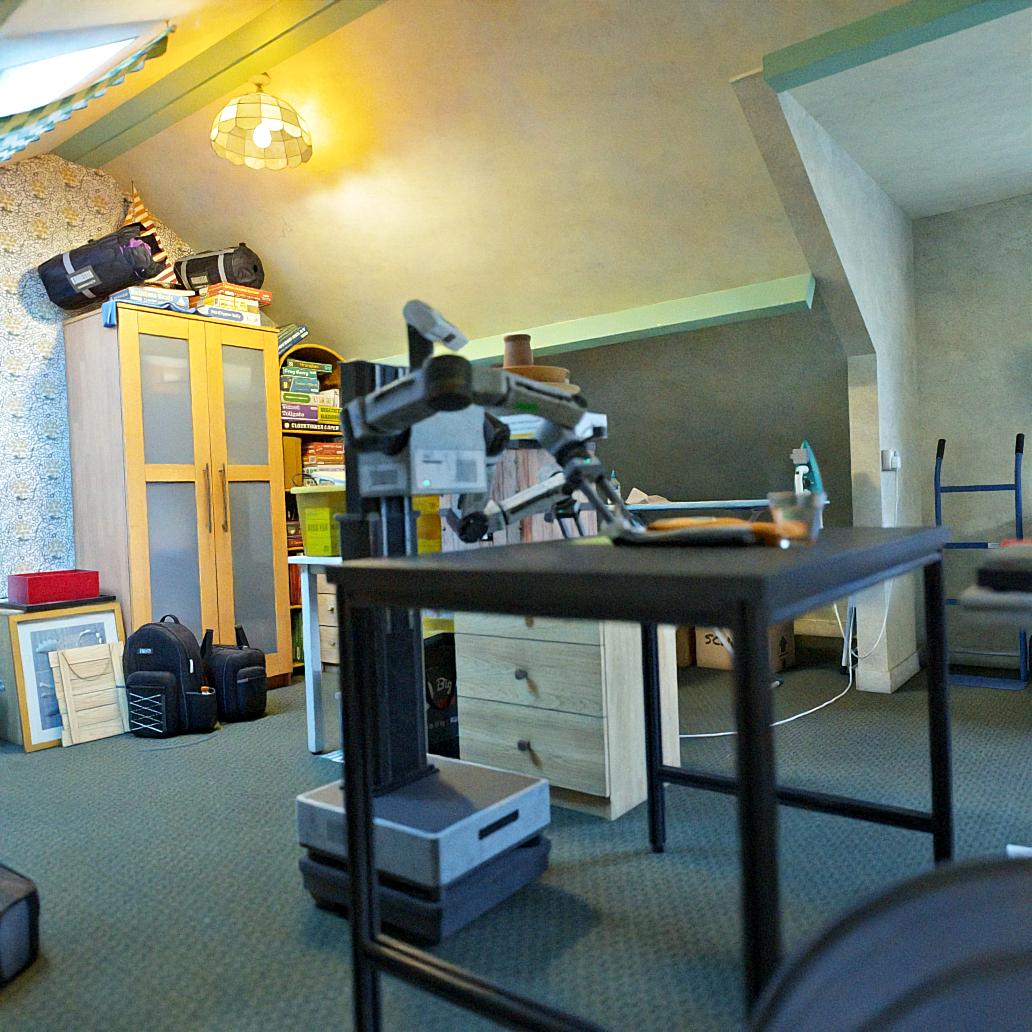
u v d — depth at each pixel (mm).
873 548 1207
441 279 3966
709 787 1969
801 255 3191
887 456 3542
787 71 2510
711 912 1764
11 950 1616
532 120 3015
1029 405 3839
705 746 2913
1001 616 1108
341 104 3215
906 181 3587
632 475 5070
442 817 1713
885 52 2423
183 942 1731
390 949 1279
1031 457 3841
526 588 1055
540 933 1707
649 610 968
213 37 2864
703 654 4219
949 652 4069
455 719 2919
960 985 631
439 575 1144
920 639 4046
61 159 3850
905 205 3895
